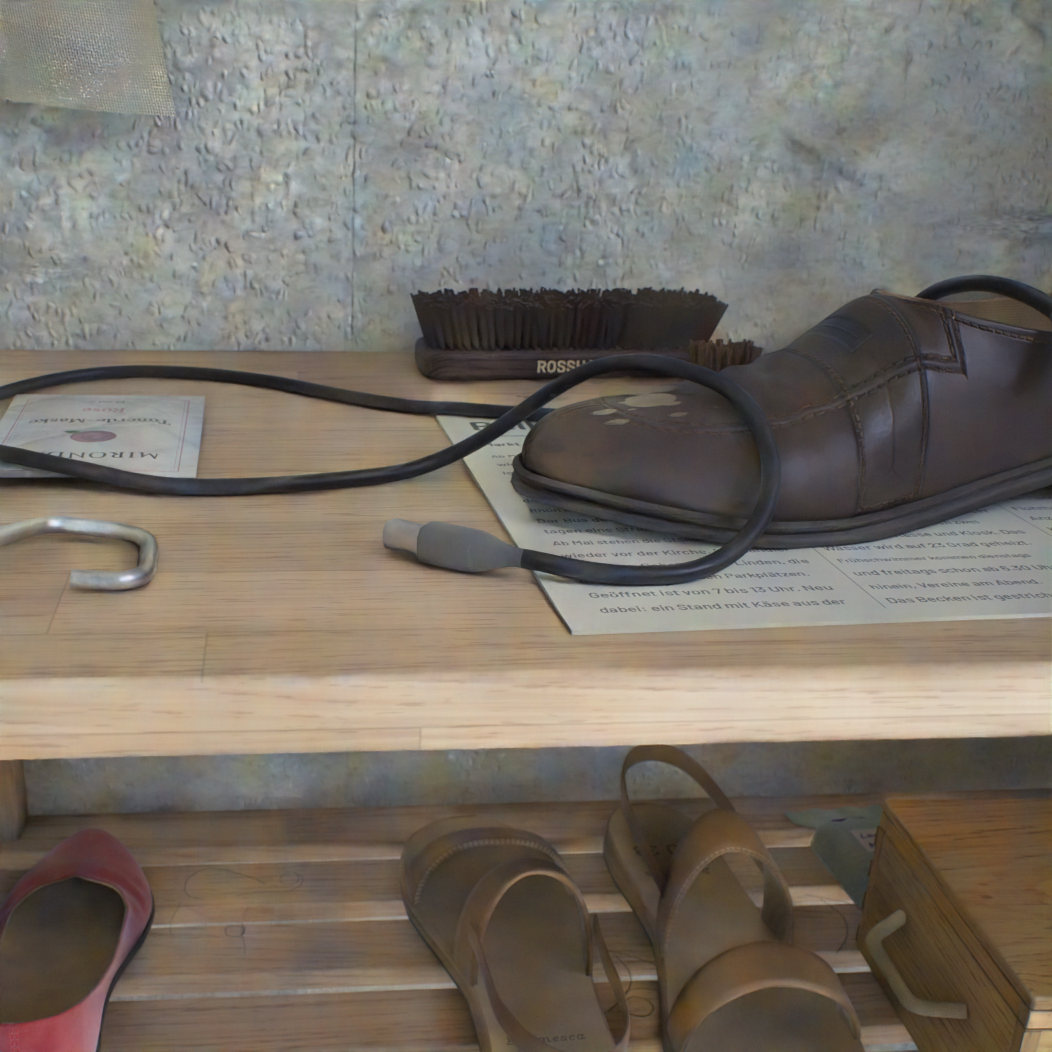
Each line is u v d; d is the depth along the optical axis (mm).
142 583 388
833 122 688
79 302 690
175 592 387
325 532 439
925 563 420
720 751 831
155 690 334
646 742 353
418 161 678
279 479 473
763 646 362
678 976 647
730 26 666
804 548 431
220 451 523
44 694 332
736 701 350
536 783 828
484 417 575
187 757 799
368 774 815
